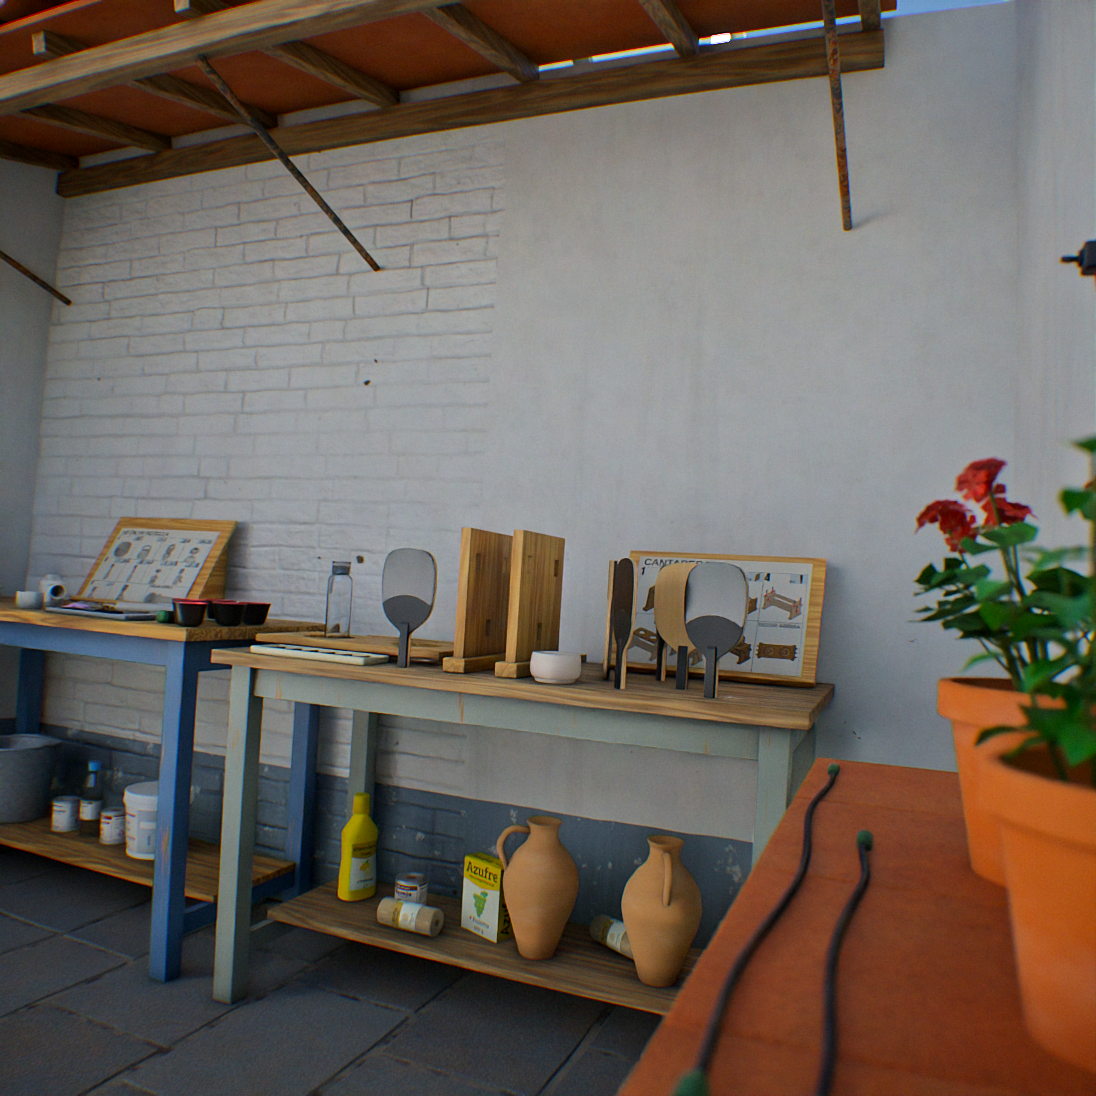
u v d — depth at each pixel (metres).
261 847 2.711
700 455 2.278
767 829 1.573
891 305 2.124
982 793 0.442
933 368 2.077
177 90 2.464
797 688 1.952
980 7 2.087
